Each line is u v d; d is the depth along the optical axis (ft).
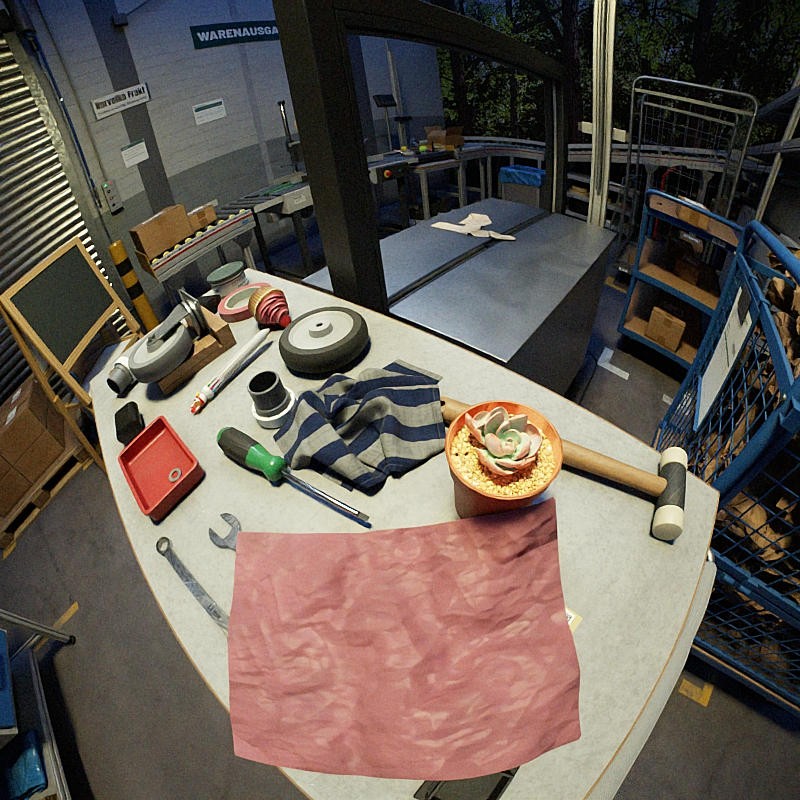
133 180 5.834
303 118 1.275
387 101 7.558
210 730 2.355
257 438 1.299
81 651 2.791
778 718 1.192
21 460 4.158
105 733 2.024
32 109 2.655
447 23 1.154
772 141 3.745
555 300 2.286
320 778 0.502
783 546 0.977
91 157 4.514
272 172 8.895
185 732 2.281
